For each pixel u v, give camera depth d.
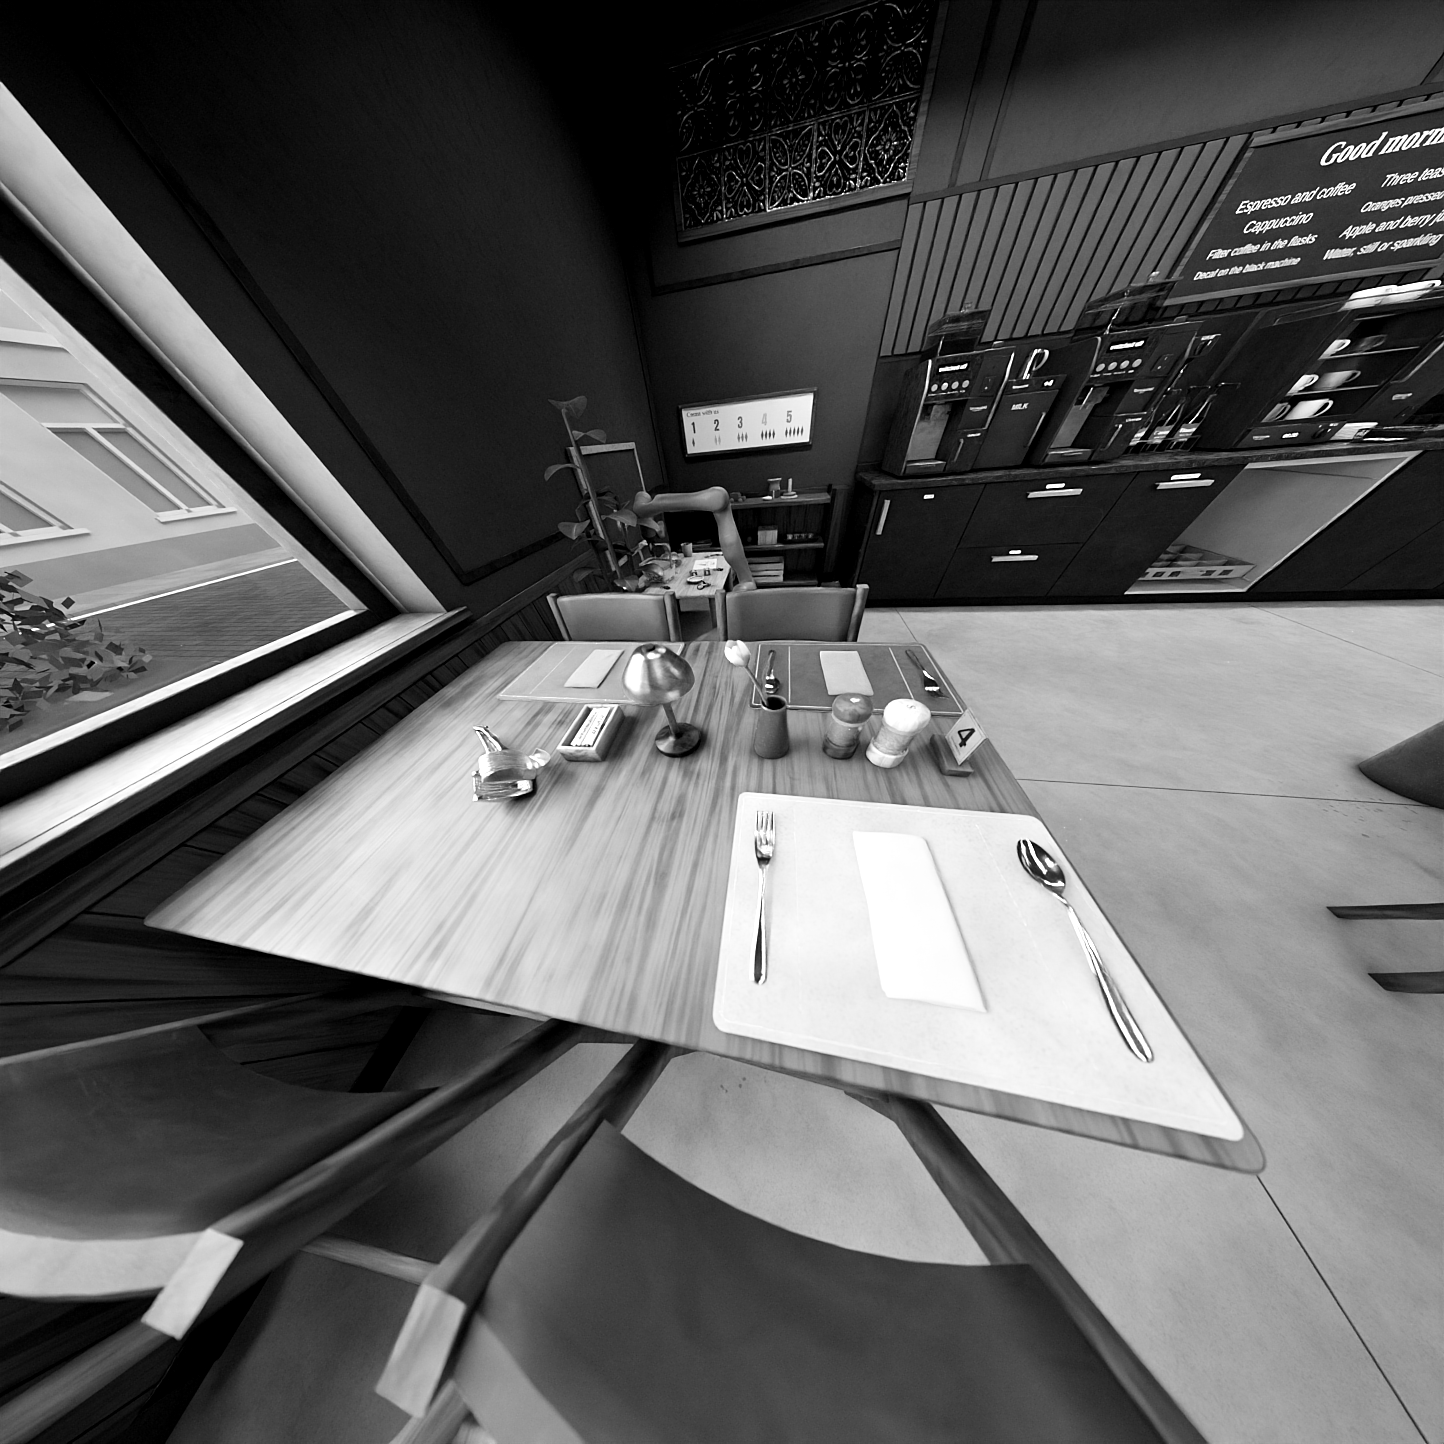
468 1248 0.176
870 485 1.874
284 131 0.538
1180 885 0.915
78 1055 0.293
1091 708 1.462
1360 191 1.312
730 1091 0.697
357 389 0.646
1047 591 2.106
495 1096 0.339
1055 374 1.619
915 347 1.793
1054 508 1.767
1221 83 1.214
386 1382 0.143
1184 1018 0.722
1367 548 1.713
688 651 0.812
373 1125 0.255
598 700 0.677
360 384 0.650
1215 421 1.667
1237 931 0.829
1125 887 0.923
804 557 2.762
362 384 0.653
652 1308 0.176
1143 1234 0.541
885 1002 0.291
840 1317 0.191
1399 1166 0.568
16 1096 0.253
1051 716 1.446
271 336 0.535
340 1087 0.668
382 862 0.441
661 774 0.518
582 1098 0.706
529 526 1.110
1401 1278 0.499
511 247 0.987
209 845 0.496
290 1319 0.547
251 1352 0.528
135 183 0.418
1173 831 1.028
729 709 0.627
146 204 0.426
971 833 0.400
